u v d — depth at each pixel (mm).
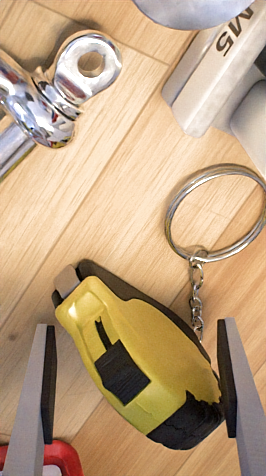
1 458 303
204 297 293
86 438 314
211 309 296
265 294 298
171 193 268
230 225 280
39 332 273
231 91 231
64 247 270
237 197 275
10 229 262
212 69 231
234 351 263
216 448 332
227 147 265
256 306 300
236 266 289
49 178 256
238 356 261
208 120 234
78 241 270
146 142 257
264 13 222
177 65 246
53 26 233
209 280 290
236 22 229
